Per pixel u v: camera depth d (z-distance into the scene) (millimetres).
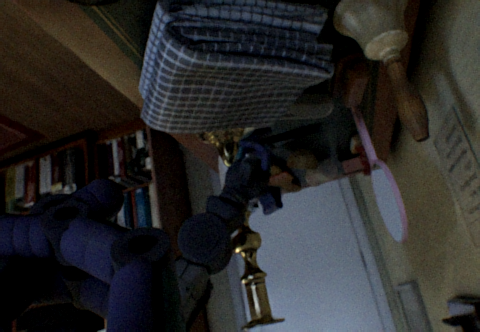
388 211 548
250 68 332
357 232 2061
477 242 508
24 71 1669
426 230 812
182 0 328
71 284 87
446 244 681
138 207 2031
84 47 372
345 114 626
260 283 475
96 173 2159
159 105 377
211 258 405
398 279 1578
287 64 343
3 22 1393
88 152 2169
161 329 57
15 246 79
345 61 443
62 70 1720
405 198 943
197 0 335
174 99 365
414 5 409
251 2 351
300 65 348
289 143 692
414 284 1123
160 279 66
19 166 2300
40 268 86
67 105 1974
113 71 415
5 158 2346
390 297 1930
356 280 2002
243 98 392
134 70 420
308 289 2057
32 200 2201
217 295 2186
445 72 460
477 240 506
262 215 2254
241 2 348
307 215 2178
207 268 425
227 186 469
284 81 376
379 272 1981
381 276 1972
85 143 2179
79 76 1783
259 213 2263
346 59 440
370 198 1756
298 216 2191
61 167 2201
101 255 73
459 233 586
